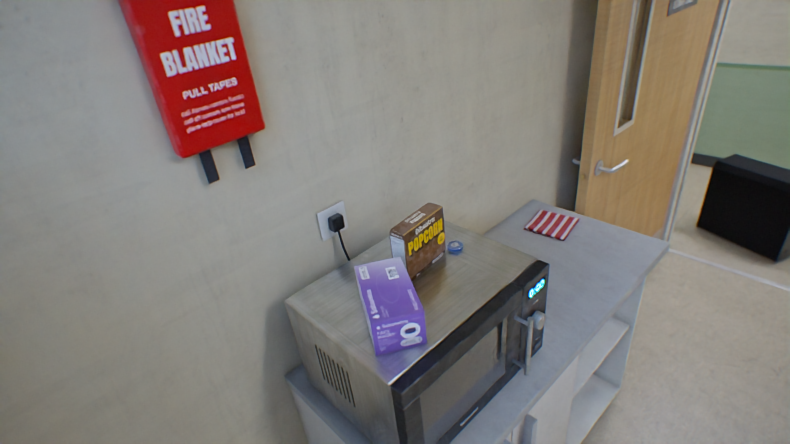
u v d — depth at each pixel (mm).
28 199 732
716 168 2825
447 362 878
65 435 893
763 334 2276
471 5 1283
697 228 3068
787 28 3087
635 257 1495
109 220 822
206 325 1030
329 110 1071
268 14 900
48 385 842
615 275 1432
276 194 1046
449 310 967
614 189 2037
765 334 2275
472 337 916
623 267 1460
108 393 924
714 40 2239
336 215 1162
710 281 2632
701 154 3766
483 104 1465
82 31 710
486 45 1383
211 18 792
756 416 1926
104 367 902
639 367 2190
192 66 796
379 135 1203
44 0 670
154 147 835
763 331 2292
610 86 1686
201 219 942
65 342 838
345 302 1028
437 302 993
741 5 3202
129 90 779
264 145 986
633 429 1932
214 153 916
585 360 1654
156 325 948
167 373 1001
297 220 1110
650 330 2375
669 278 2691
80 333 851
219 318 1047
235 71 850
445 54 1275
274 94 964
